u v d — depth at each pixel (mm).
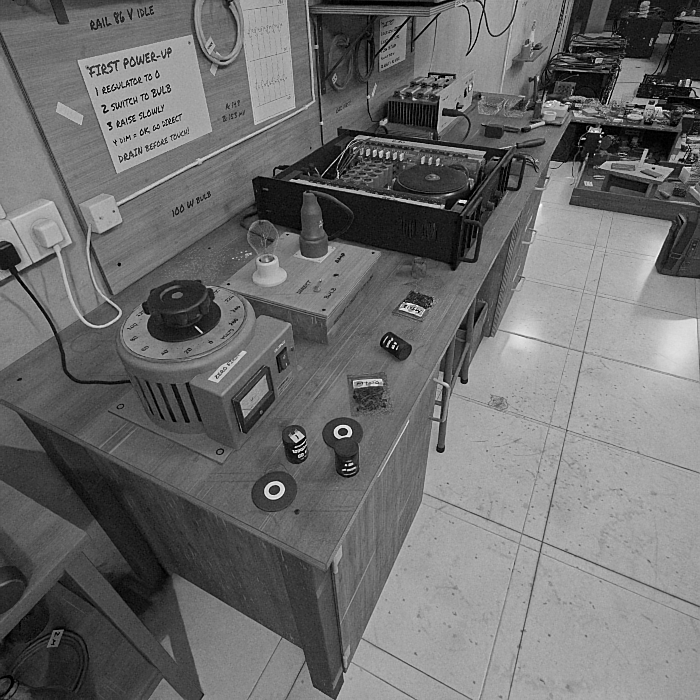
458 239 1082
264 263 955
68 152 911
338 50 1638
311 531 650
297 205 1268
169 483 714
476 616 1334
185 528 1057
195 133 1174
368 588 1130
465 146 1417
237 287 971
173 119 1103
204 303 713
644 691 1192
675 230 2481
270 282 967
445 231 1113
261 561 949
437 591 1388
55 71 850
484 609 1347
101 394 860
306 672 1244
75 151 923
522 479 1663
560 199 3383
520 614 1335
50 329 1001
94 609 1084
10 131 830
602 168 3178
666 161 3550
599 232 3000
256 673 1245
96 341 976
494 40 3432
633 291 2503
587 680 1213
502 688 1205
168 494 966
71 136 908
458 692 1202
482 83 3470
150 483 977
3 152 830
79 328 1011
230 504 684
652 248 2832
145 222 1118
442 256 1157
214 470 729
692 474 1661
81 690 966
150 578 1387
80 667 985
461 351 1964
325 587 803
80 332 1001
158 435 785
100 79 924
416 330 974
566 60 4663
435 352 921
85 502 1151
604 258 2762
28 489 1062
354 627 1111
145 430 793
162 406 737
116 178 1018
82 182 953
